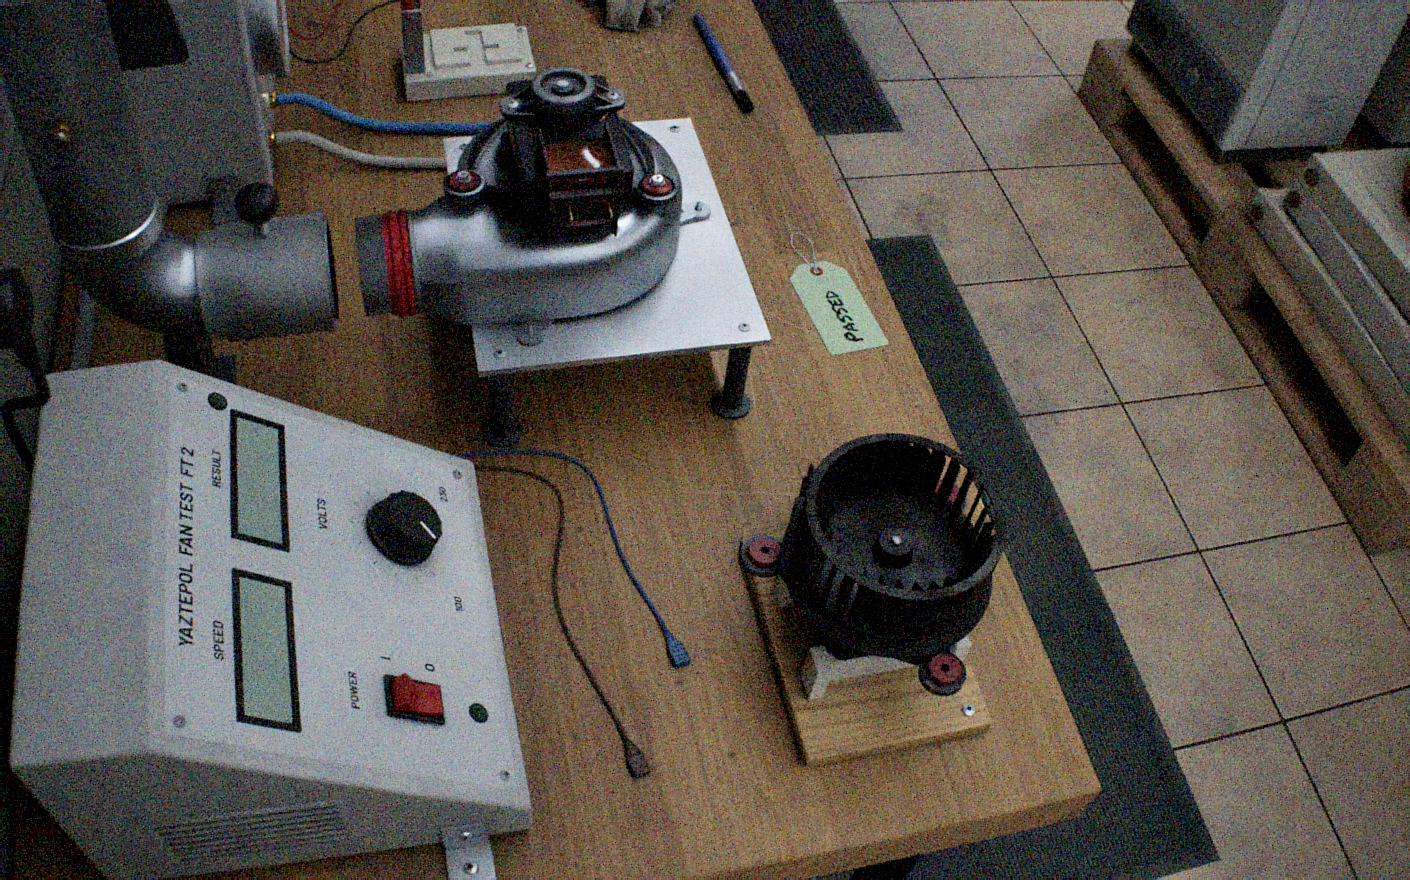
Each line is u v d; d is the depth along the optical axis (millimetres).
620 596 749
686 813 668
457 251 731
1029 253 2271
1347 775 1653
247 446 640
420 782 590
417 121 1011
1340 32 2043
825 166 1015
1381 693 1743
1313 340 1992
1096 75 2523
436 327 871
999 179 2398
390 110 1018
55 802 521
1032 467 1951
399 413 821
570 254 742
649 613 744
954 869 802
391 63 1059
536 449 812
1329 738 1689
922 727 698
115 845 567
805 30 2654
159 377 627
